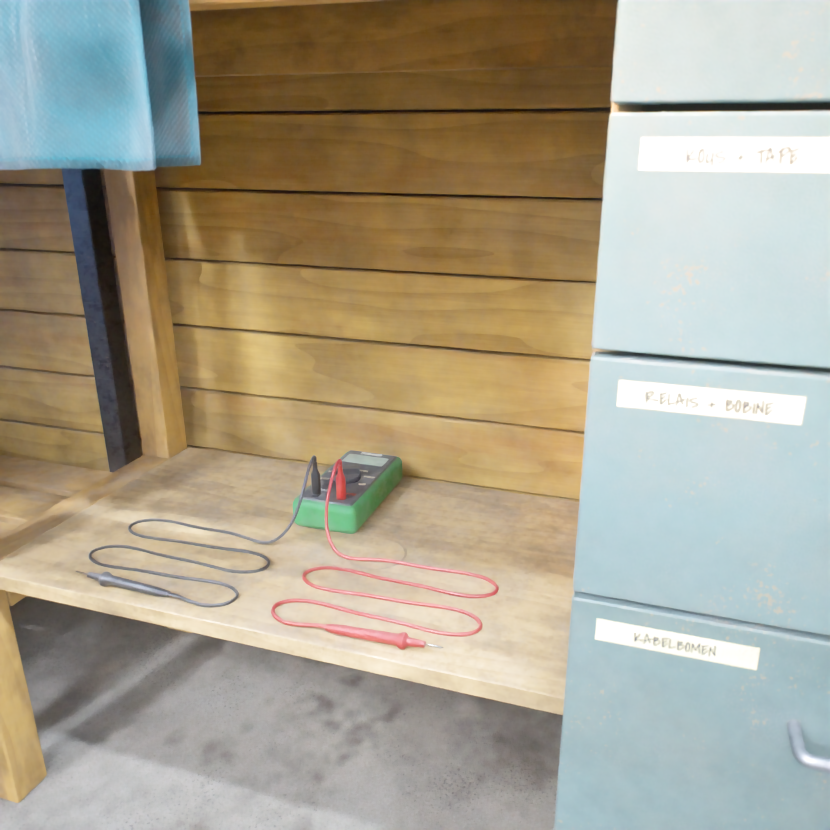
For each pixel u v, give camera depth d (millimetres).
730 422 461
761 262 426
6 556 805
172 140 485
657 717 546
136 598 731
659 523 497
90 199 990
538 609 717
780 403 448
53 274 1111
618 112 442
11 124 463
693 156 419
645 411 475
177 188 1019
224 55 857
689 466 478
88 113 451
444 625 693
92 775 900
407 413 1009
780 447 456
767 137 405
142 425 1054
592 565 522
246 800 867
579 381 916
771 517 472
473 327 936
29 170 1062
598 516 508
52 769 909
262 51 841
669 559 503
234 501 931
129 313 997
